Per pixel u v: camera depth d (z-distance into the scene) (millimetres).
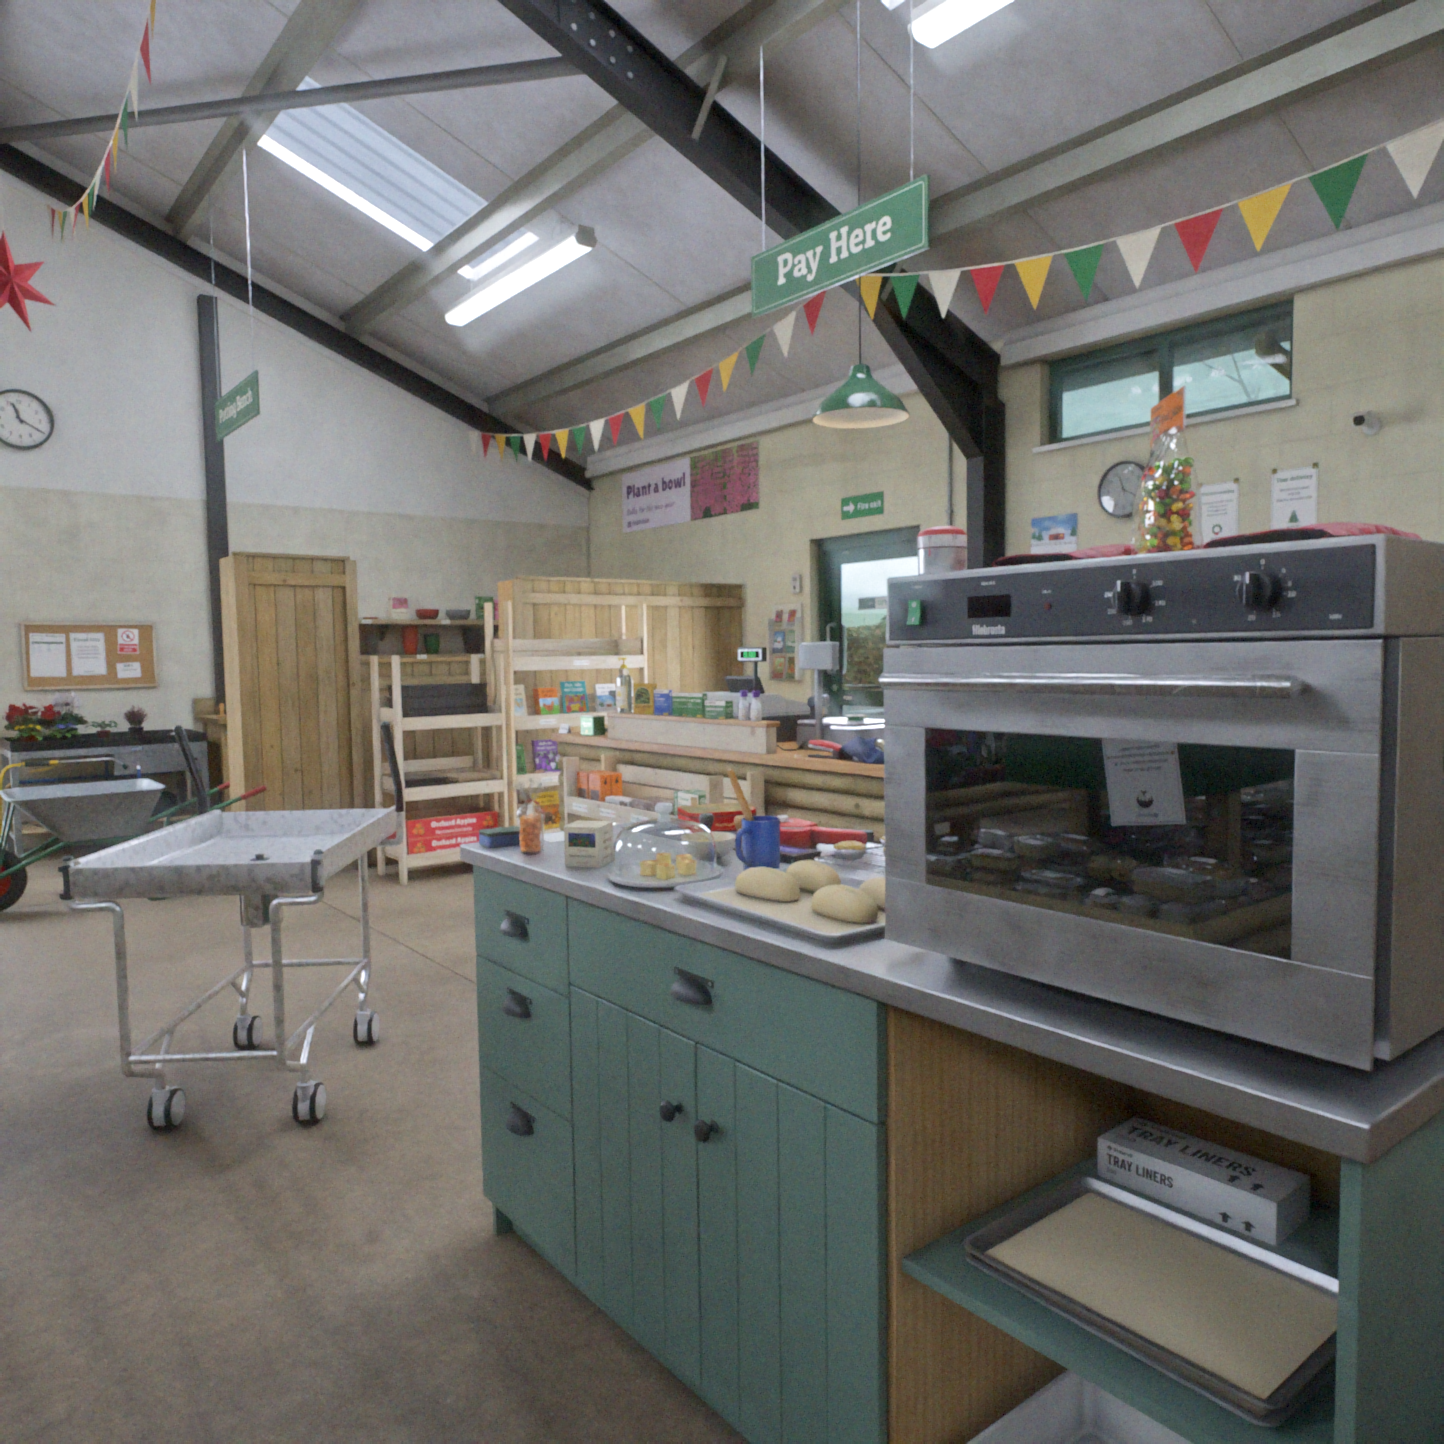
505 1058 2232
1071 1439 1577
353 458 8678
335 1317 2081
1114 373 6237
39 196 7260
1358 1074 1002
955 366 6043
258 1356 1968
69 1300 2150
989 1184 1516
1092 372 6348
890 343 5837
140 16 5659
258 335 8190
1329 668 957
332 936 4943
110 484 7621
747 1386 1631
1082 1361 1195
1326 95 4162
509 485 9546
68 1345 2008
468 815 6286
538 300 7400
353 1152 2776
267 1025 3752
